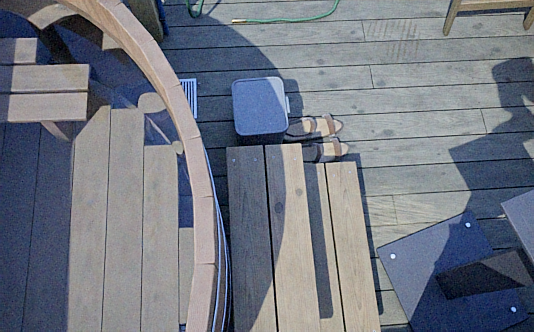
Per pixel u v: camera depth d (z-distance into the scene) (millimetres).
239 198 1461
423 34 2227
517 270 1280
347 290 1578
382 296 1779
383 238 1861
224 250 1335
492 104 2103
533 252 1022
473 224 1882
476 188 1954
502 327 1742
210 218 897
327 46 2180
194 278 855
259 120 1739
